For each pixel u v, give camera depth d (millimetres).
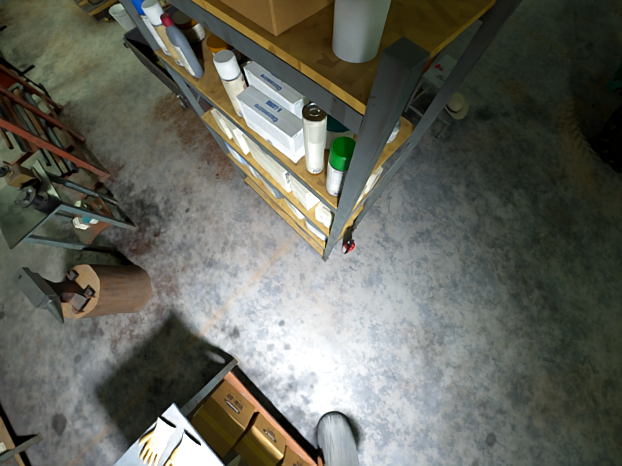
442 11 293
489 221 2039
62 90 2522
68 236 2001
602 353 1711
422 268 1927
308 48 268
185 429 890
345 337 1784
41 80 2582
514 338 1760
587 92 2514
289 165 645
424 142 2264
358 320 1819
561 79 2565
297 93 563
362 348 1761
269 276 1913
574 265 1922
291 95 561
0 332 1753
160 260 1943
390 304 1851
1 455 1314
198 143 2264
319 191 624
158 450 849
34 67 2655
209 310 1835
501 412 1610
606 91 2528
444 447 1553
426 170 2177
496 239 1993
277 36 274
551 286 1873
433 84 1867
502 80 2533
